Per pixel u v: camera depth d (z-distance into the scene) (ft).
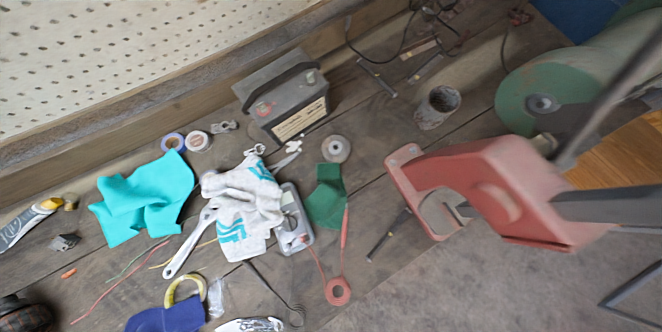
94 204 1.803
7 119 1.424
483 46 2.253
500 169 0.894
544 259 4.522
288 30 1.943
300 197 1.894
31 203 1.900
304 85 1.587
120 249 1.806
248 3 1.511
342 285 1.693
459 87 2.143
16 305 1.615
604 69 1.207
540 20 2.312
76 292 1.740
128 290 1.737
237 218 1.781
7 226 1.815
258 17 1.623
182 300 1.714
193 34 1.494
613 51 1.366
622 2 2.210
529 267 4.486
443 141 2.015
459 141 2.014
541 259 4.522
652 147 3.440
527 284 4.414
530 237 0.951
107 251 1.804
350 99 2.125
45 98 1.414
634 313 4.326
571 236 0.817
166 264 1.775
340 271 1.751
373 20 2.230
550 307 4.328
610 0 2.256
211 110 2.061
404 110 2.092
